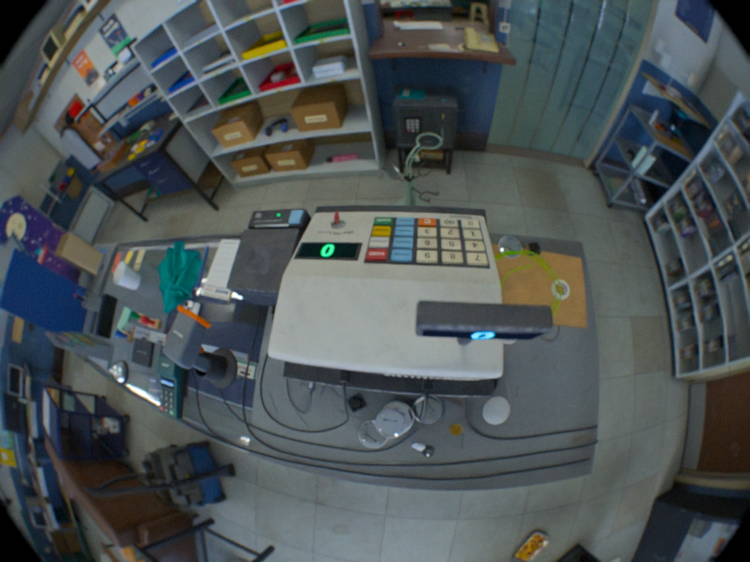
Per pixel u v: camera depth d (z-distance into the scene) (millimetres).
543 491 1004
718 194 607
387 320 361
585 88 1679
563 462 386
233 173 1989
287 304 389
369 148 1903
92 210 2273
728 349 511
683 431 827
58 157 1415
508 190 1729
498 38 986
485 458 425
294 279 402
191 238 737
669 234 1277
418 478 425
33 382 1127
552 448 405
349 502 1144
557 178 1727
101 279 769
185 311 431
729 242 599
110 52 710
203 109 1261
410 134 1537
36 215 1084
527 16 1883
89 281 790
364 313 369
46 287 486
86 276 811
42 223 1199
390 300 371
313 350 358
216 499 1068
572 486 970
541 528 900
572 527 843
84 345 497
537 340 494
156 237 2091
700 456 543
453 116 1352
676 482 642
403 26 1176
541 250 565
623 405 1079
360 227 471
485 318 217
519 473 399
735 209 468
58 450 579
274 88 1187
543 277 536
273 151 1769
